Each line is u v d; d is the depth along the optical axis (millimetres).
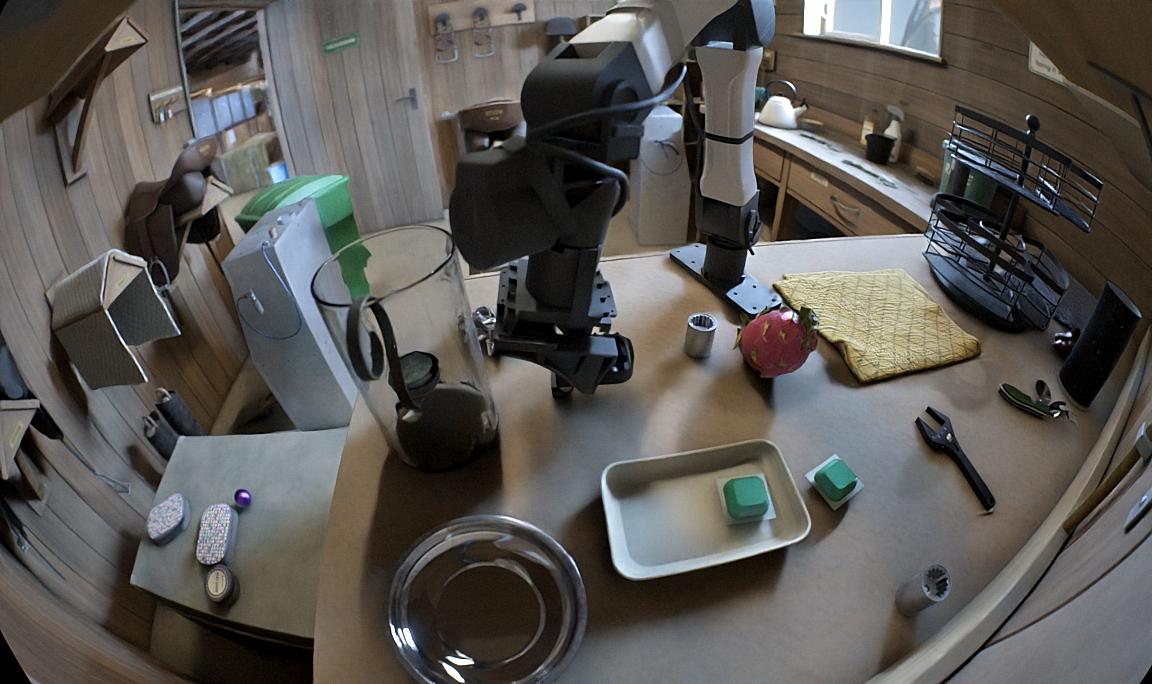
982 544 232
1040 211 740
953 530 256
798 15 1723
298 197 1552
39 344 421
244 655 680
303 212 1252
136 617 523
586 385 388
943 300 554
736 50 347
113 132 727
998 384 388
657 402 429
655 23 242
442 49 2407
